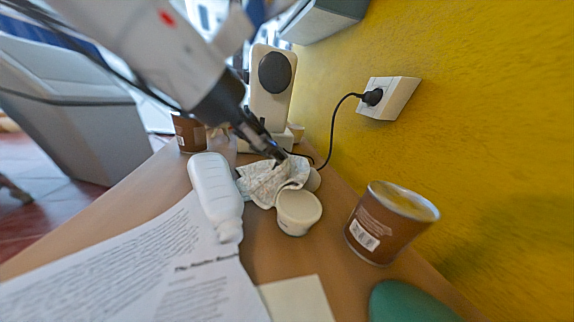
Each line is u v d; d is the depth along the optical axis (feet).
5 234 3.083
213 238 0.639
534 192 0.704
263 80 1.186
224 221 0.680
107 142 3.726
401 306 0.600
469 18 0.894
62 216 3.367
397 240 0.660
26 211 3.427
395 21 1.234
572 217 0.660
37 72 3.054
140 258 0.643
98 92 3.478
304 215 0.749
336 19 1.597
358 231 0.760
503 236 0.760
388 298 0.618
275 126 1.508
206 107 0.513
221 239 0.627
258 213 0.910
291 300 0.590
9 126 5.543
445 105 0.916
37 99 3.054
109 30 0.386
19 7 0.333
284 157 0.845
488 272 0.801
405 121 1.090
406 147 1.074
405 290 0.656
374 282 0.700
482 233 0.802
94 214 0.789
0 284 0.590
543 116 0.699
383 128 1.237
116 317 0.522
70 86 3.234
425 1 1.078
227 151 1.547
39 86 2.997
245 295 0.566
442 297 0.720
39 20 0.342
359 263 0.755
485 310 0.826
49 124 3.359
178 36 0.420
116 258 0.641
